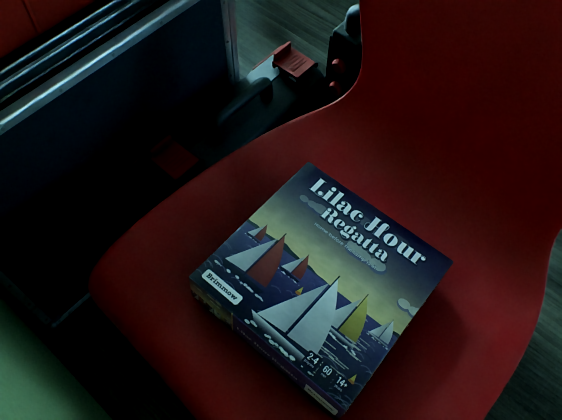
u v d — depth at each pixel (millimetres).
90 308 1033
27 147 698
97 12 688
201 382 546
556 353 1005
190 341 564
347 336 512
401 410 528
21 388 394
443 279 617
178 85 866
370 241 570
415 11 588
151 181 845
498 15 540
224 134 888
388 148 686
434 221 654
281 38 1426
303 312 522
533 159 573
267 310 520
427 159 665
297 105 951
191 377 549
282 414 527
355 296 535
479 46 566
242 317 514
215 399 538
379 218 587
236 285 532
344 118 700
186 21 792
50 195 786
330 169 689
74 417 504
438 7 572
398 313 528
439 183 661
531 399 961
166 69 821
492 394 533
